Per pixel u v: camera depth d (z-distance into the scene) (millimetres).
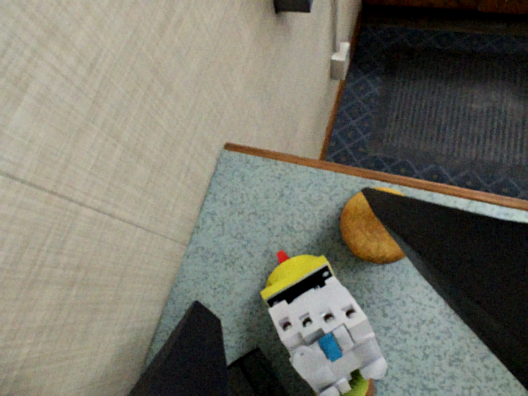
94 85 216
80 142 215
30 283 204
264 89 522
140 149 273
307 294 281
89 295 255
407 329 310
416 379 297
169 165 318
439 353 299
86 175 226
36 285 208
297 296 290
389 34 1474
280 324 252
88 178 228
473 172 1209
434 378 294
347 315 241
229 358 338
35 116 183
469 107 1284
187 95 321
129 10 229
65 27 188
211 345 86
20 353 208
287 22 555
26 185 187
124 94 242
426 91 1343
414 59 1402
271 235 368
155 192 307
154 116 280
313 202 369
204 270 373
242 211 385
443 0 1289
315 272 282
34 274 205
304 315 247
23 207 189
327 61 986
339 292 247
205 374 79
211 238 383
